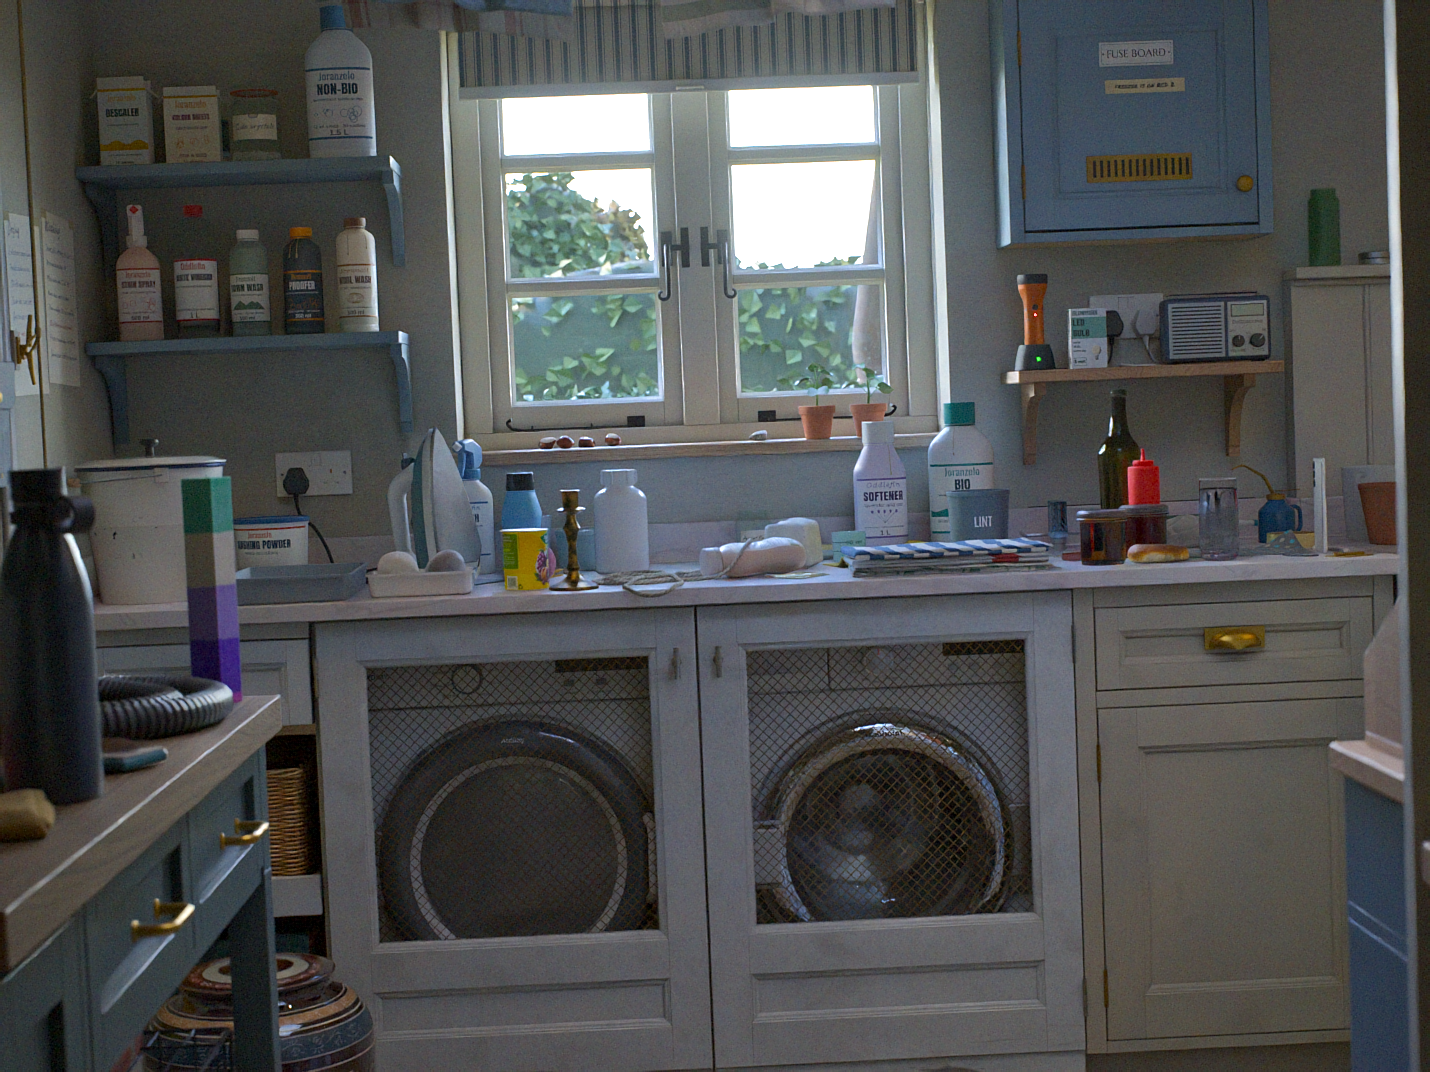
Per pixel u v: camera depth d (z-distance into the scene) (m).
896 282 4.479
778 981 3.698
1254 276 4.308
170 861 2.070
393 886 3.728
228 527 2.476
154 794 1.876
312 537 4.272
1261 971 3.727
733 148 4.467
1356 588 3.689
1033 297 4.169
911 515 4.285
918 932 3.694
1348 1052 3.782
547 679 3.659
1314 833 3.718
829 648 3.673
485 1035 3.680
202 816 2.176
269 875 2.543
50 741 1.825
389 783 3.765
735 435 4.459
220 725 2.298
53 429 3.807
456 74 4.402
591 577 3.946
